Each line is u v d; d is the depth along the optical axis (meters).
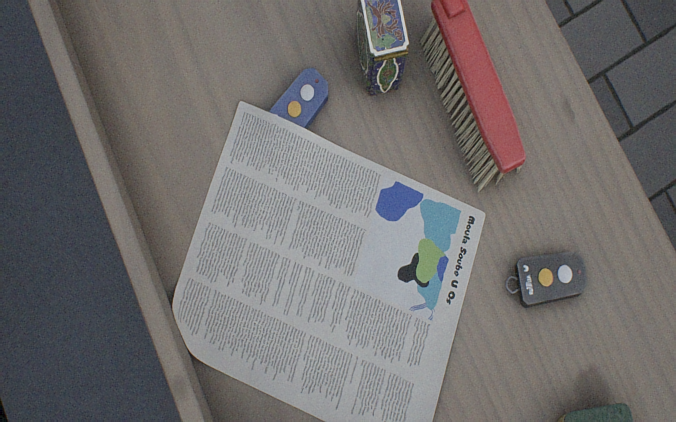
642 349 0.846
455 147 0.893
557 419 0.828
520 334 0.847
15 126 1.221
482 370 0.838
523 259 0.853
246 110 0.893
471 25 0.858
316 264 0.860
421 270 0.861
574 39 1.808
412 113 0.901
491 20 0.928
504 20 0.928
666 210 1.722
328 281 0.856
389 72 0.866
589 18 1.821
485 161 0.890
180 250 0.862
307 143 0.881
